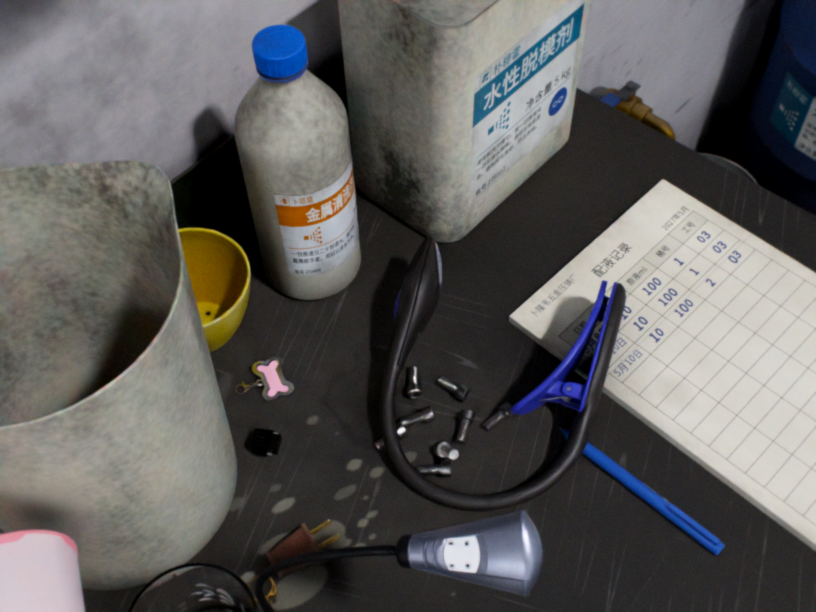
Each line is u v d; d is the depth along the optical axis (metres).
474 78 0.739
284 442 0.772
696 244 0.866
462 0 0.707
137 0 0.710
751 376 0.788
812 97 1.662
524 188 0.919
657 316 0.823
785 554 0.711
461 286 0.855
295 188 0.733
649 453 0.760
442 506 0.738
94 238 0.660
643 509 0.733
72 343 0.742
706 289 0.838
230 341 0.828
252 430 0.779
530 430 0.773
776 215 0.893
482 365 0.809
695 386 0.783
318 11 0.869
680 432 0.760
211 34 0.784
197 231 0.805
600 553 0.715
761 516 0.728
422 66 0.730
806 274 0.844
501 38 0.737
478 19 0.697
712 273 0.847
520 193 0.915
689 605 0.692
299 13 0.851
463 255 0.875
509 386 0.797
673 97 1.723
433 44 0.706
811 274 0.844
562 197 0.911
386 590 0.702
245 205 0.914
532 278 0.859
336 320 0.838
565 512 0.733
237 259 0.804
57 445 0.529
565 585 0.702
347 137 0.738
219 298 0.840
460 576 0.489
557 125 0.903
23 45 0.657
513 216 0.899
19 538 0.550
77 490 0.573
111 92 0.738
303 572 0.711
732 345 0.805
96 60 0.711
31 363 0.731
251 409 0.790
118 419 0.541
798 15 1.639
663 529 0.724
